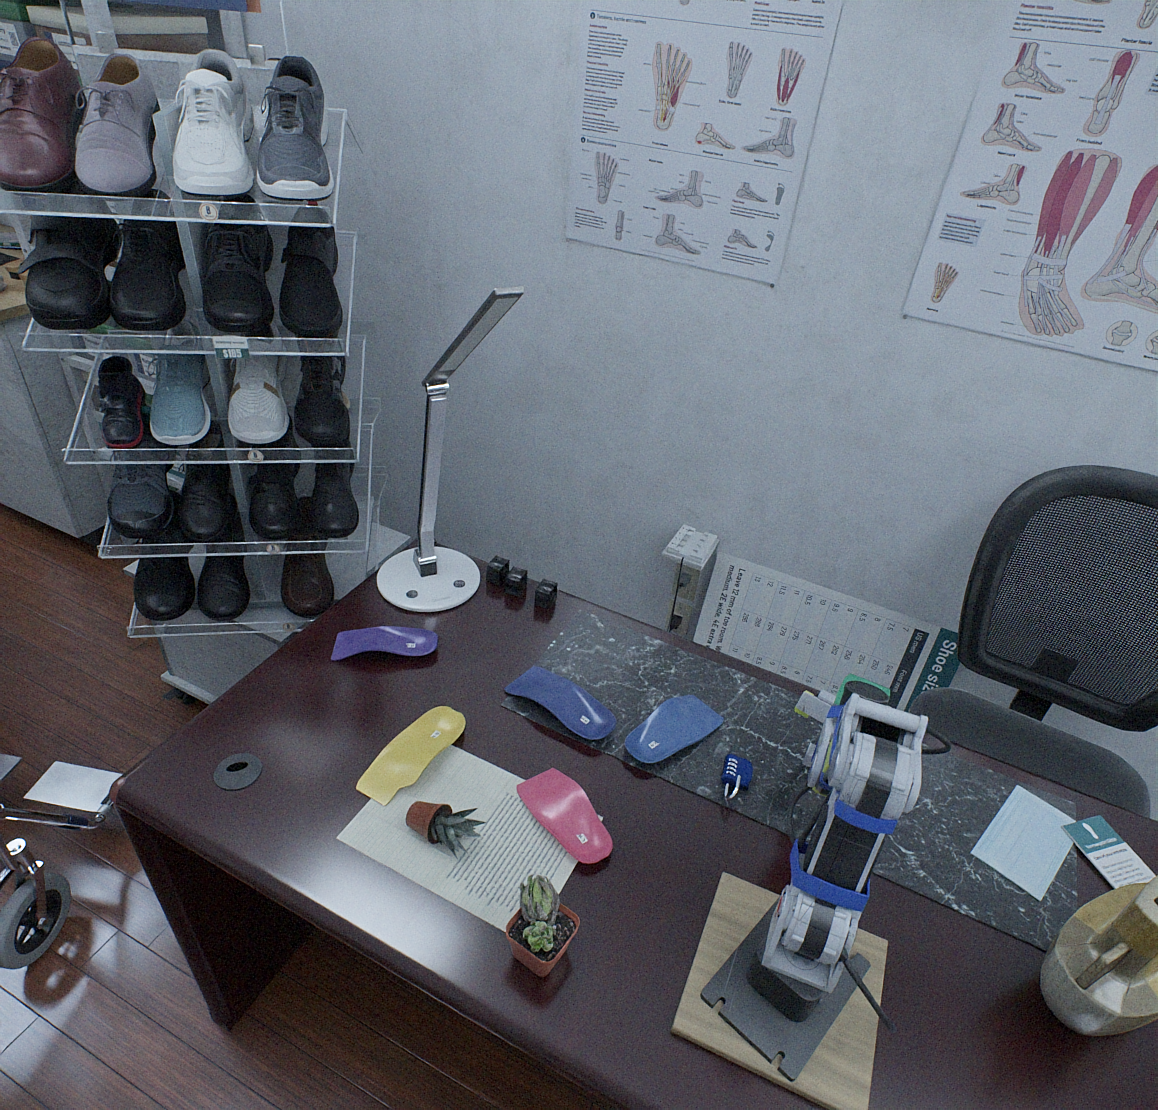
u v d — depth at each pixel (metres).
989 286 1.512
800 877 0.841
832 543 1.964
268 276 1.583
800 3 1.412
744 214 1.642
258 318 1.336
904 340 1.637
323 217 1.443
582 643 1.395
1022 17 1.291
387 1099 1.482
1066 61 1.295
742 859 1.081
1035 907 1.056
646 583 2.306
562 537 2.358
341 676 1.290
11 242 2.533
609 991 0.927
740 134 1.566
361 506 2.157
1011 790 1.211
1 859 1.487
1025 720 1.714
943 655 1.970
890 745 0.778
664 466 2.065
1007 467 1.679
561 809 1.099
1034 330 1.517
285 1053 1.529
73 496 2.541
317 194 1.227
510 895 1.012
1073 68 1.296
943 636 1.954
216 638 1.929
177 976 1.625
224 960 1.444
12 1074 1.469
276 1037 1.550
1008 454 1.664
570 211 1.807
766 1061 0.868
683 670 1.362
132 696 2.200
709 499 2.057
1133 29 1.242
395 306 2.181
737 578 2.132
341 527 1.610
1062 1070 0.900
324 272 1.382
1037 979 0.981
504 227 1.908
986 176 1.423
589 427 2.106
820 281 1.650
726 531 2.086
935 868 1.091
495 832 1.083
